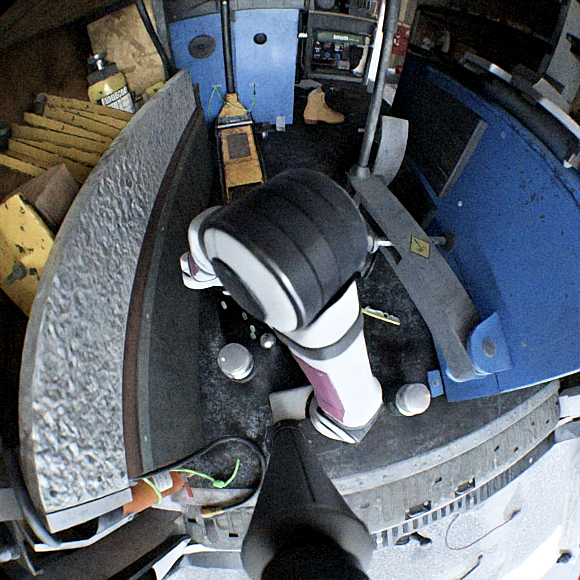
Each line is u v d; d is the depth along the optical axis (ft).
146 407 1.036
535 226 0.949
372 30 4.208
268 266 0.305
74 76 0.798
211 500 1.516
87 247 0.564
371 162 3.383
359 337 0.540
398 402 1.769
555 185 0.728
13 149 0.494
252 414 1.916
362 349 0.582
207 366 2.078
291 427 1.306
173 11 1.537
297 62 6.272
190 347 1.921
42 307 0.378
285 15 2.018
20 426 0.243
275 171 3.319
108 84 0.887
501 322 1.327
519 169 0.959
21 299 0.593
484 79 1.008
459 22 1.820
